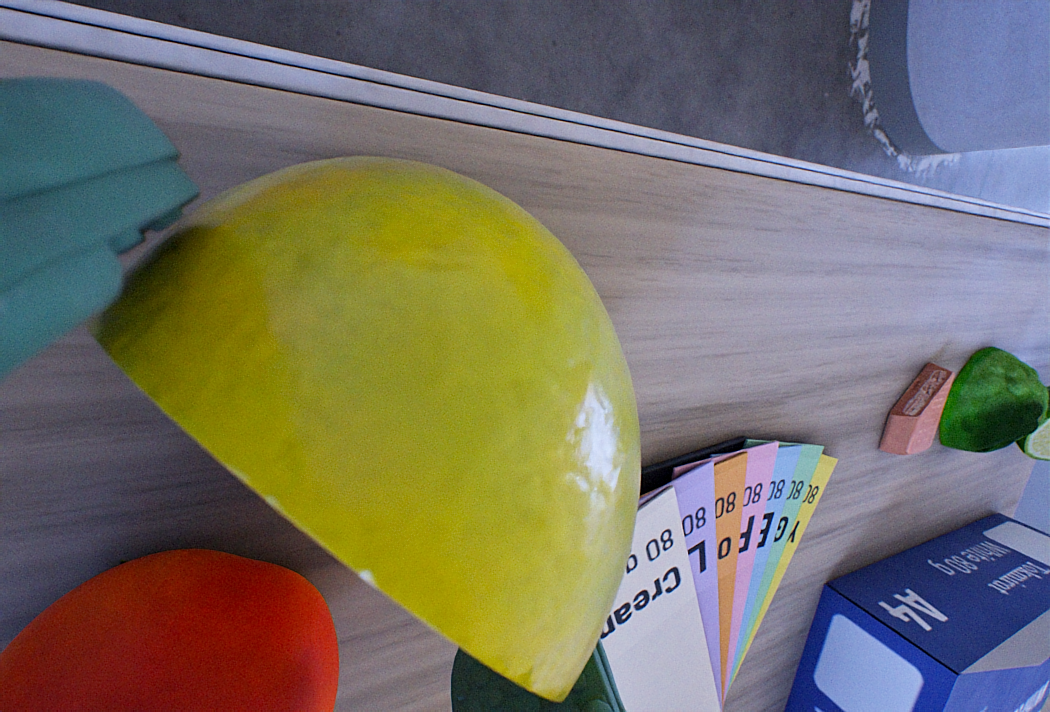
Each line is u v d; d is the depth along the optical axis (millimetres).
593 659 80
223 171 89
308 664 87
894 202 188
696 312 155
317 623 94
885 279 200
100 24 78
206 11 740
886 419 236
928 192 200
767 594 221
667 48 1122
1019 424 248
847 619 245
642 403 155
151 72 80
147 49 81
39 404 86
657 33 1099
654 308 146
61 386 87
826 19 1321
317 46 816
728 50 1202
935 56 1311
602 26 1035
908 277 208
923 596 252
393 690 141
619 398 56
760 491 185
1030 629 235
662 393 158
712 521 170
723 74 1215
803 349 188
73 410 88
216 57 85
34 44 75
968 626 234
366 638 132
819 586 254
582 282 60
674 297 149
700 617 182
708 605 185
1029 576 281
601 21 1031
